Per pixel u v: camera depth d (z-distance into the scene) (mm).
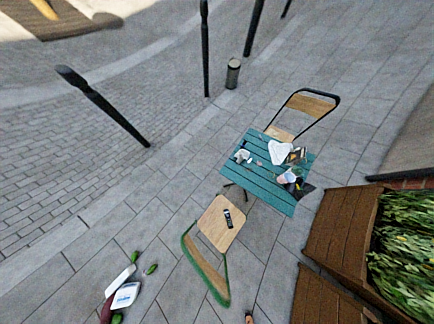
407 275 822
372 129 1854
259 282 1148
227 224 910
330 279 1184
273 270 1182
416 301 778
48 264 1246
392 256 904
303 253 1215
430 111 1789
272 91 2278
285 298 1122
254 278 1156
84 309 1124
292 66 2533
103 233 1313
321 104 1026
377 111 1978
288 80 2380
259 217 1360
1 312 1166
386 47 2506
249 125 1950
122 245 1264
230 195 1463
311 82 2323
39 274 1225
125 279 1100
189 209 1393
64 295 1163
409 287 813
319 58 2565
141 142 1625
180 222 1336
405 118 1905
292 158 813
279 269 1186
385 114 1949
